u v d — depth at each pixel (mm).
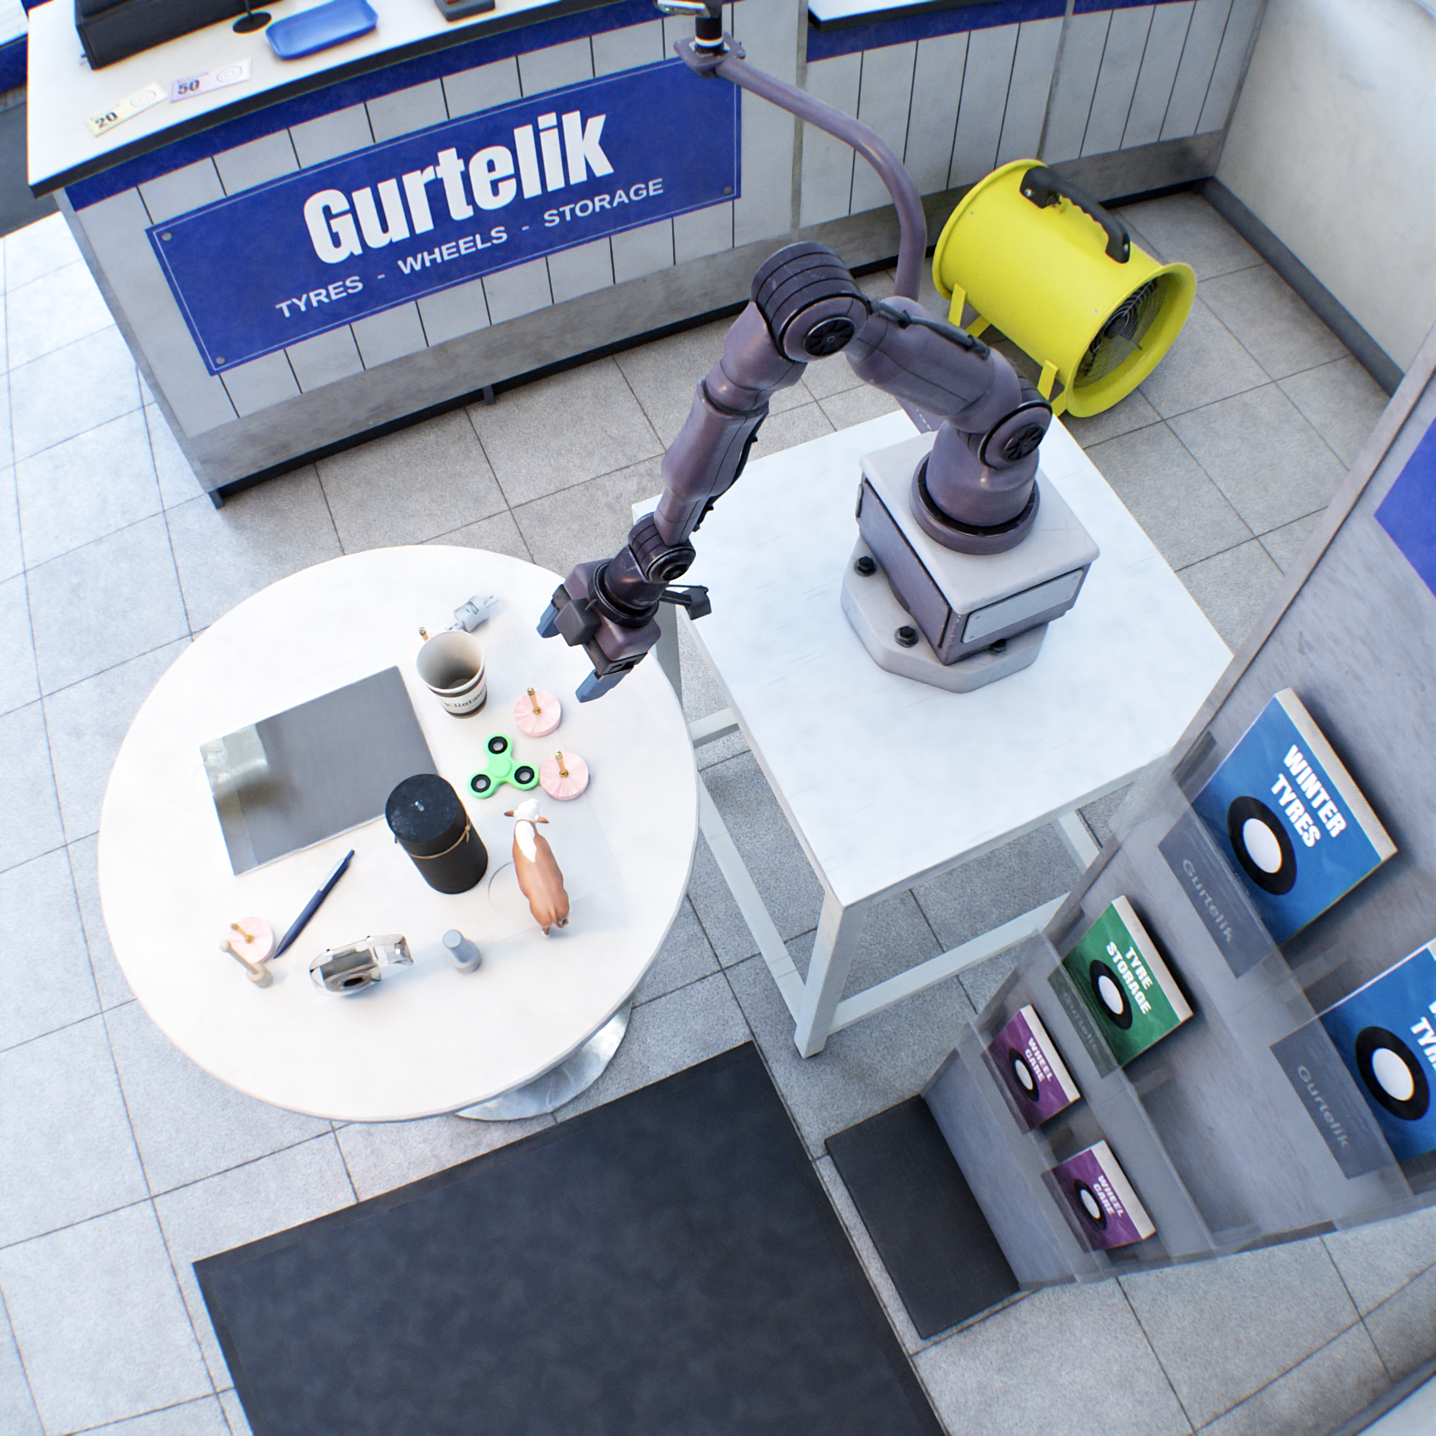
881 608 1306
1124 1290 1655
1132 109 2446
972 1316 1649
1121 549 1395
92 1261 1680
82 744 2124
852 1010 1741
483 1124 1802
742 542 1405
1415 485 475
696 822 1237
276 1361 1615
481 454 2422
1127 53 2290
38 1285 1654
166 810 1249
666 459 984
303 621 1359
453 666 1295
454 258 2098
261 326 2029
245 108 1614
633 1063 1846
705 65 1156
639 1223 1724
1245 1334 1606
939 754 1273
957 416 1024
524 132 1931
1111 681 1311
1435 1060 553
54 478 2437
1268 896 673
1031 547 1183
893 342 903
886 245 2537
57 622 2255
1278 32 2295
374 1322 1650
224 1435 1558
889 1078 1827
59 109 1627
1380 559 517
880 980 1902
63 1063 1837
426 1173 1765
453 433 2451
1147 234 2740
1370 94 2137
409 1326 1648
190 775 1269
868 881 1208
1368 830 565
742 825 2033
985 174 2463
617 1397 1600
